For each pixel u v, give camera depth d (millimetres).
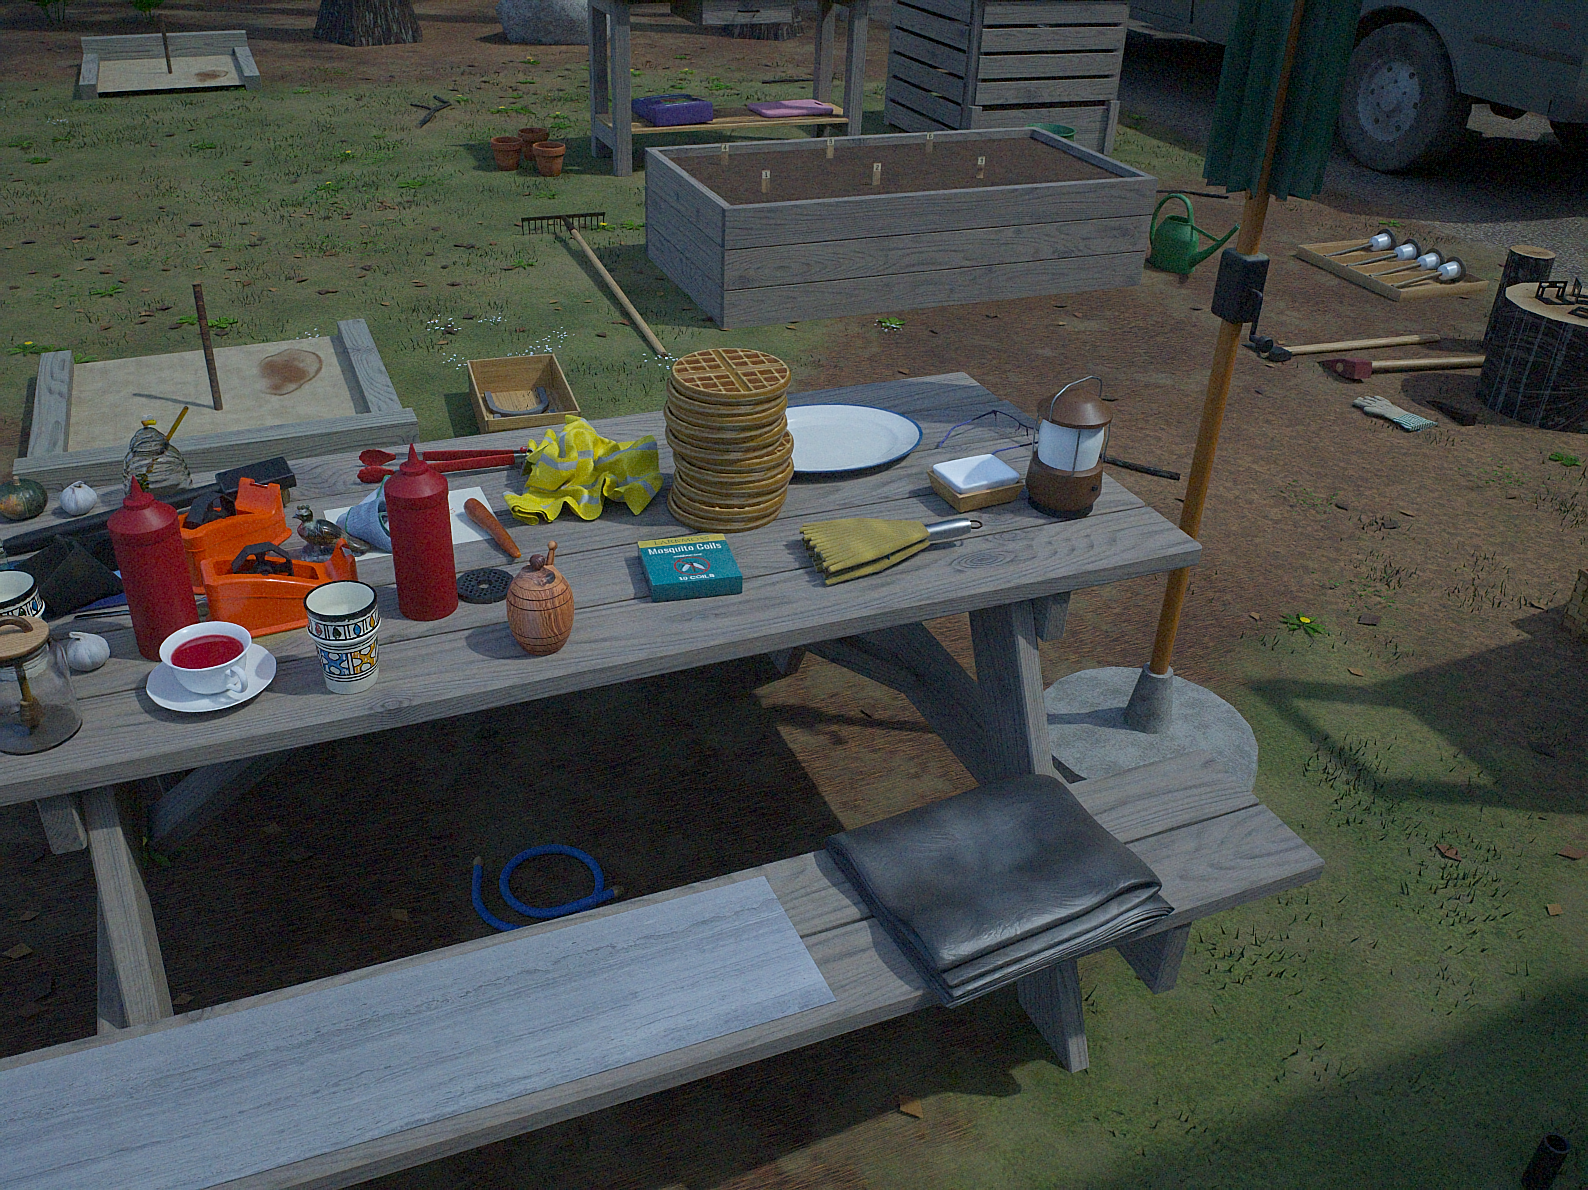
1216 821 1987
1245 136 2144
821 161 5385
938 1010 2210
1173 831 1964
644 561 1894
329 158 6689
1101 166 5520
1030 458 2300
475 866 2425
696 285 5022
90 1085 1502
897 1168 1952
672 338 4745
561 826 2555
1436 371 4810
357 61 8873
